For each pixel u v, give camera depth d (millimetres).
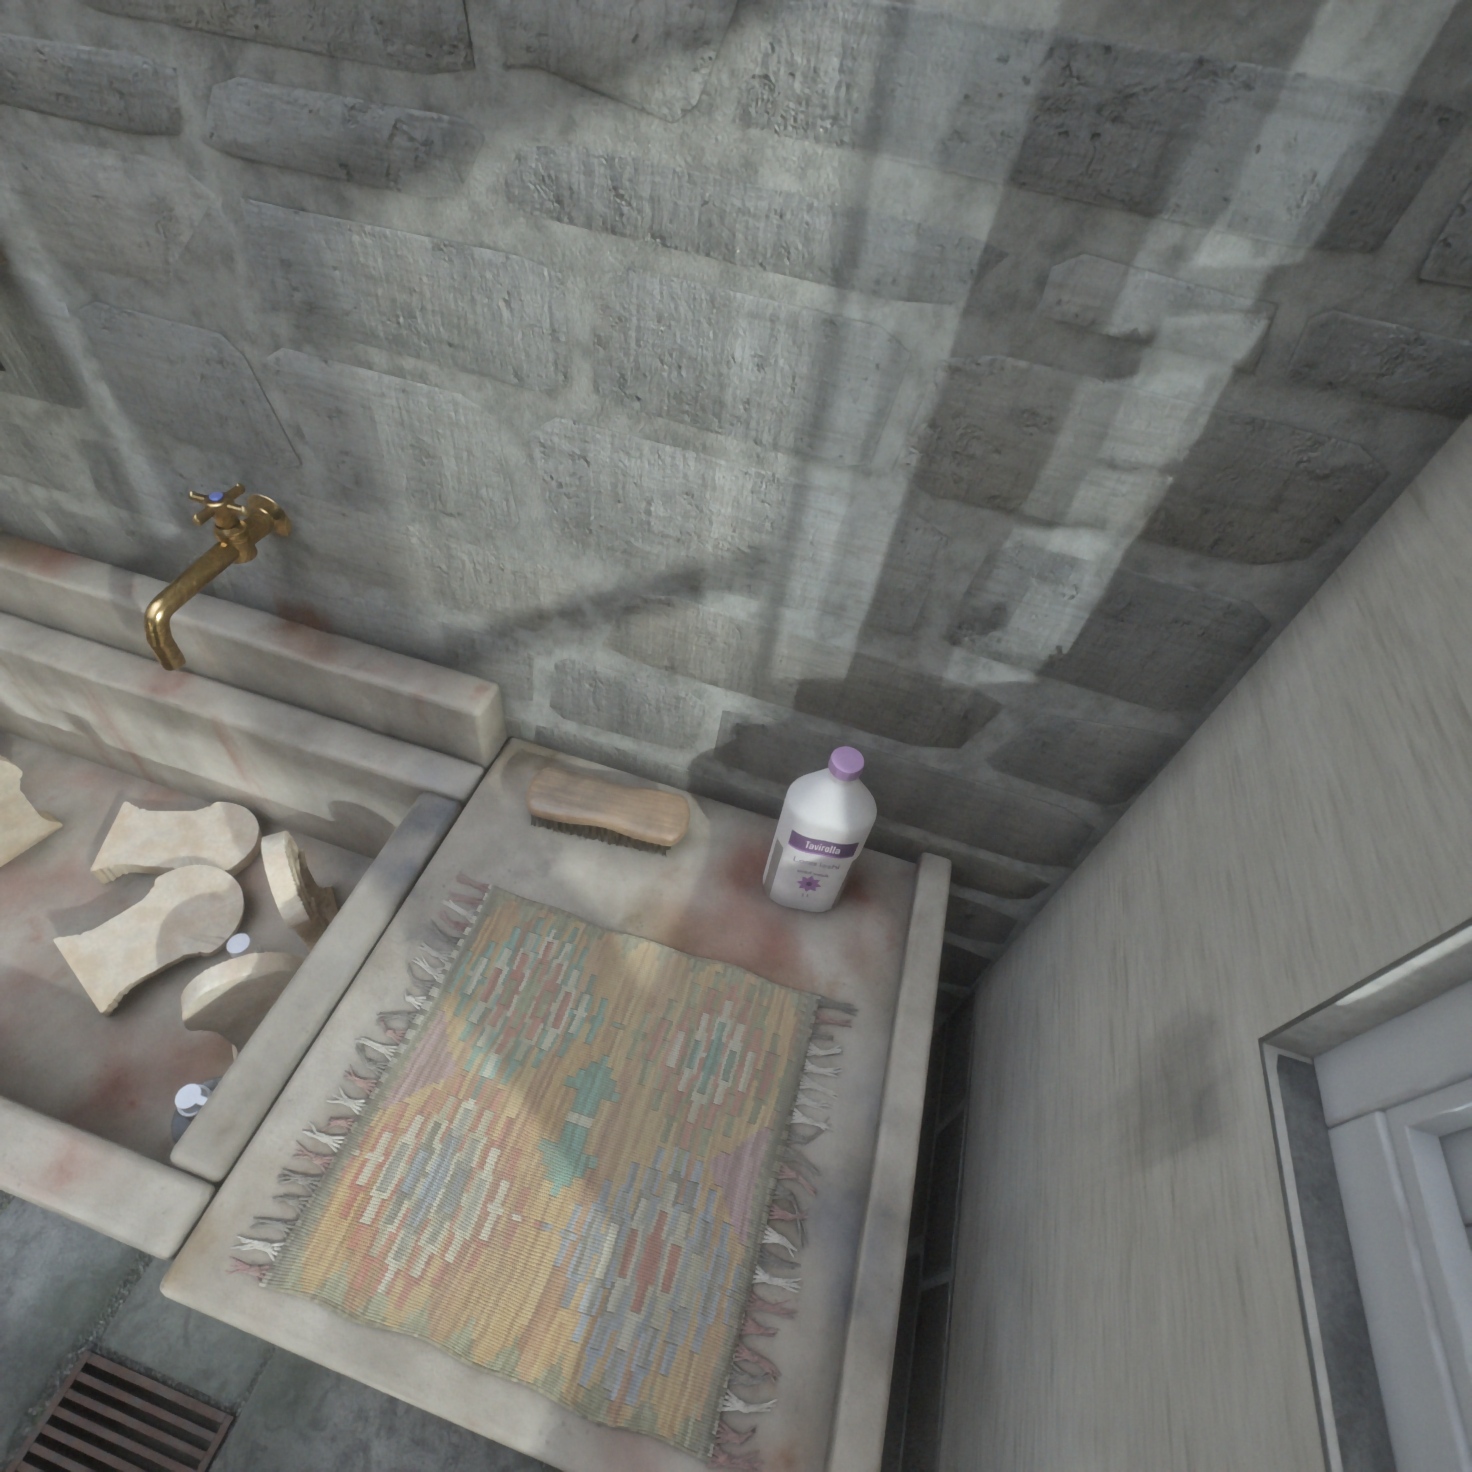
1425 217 439
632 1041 816
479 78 530
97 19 576
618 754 1024
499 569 852
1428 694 463
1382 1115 454
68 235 714
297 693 1051
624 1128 762
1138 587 645
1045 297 520
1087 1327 620
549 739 1048
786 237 540
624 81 504
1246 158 443
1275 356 506
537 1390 632
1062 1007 843
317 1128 740
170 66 584
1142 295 502
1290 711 594
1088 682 726
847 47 461
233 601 1045
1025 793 855
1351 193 440
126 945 1035
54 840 1179
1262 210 456
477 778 1020
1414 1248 410
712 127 510
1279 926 535
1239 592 624
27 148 666
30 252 742
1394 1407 394
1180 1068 600
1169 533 605
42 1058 987
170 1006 1042
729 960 889
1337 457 534
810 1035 838
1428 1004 442
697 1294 683
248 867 1181
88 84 611
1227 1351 468
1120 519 608
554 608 871
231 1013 925
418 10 511
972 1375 799
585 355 648
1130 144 453
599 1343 655
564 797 946
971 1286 867
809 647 797
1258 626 638
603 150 538
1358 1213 447
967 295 534
